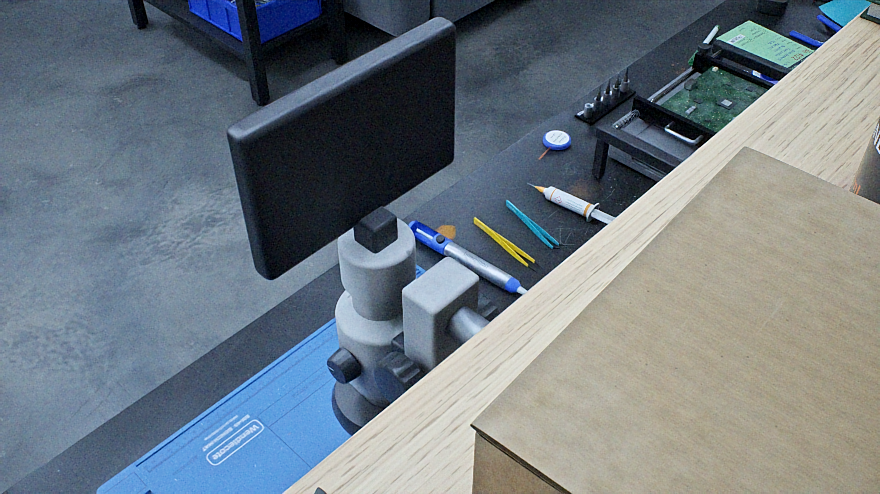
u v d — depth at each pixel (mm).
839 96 459
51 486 854
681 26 2971
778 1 1513
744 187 295
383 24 2713
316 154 532
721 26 1506
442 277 587
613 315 253
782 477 213
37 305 2037
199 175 2389
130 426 907
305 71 2769
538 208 1156
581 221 1137
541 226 1131
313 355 972
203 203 2303
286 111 499
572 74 2749
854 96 459
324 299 1039
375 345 645
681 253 272
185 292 2067
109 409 1820
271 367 958
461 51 2852
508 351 333
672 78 1385
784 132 435
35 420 1799
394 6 2637
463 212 1151
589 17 3015
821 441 221
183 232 2220
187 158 2444
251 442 889
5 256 2159
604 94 1314
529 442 222
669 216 389
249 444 888
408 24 2689
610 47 2869
